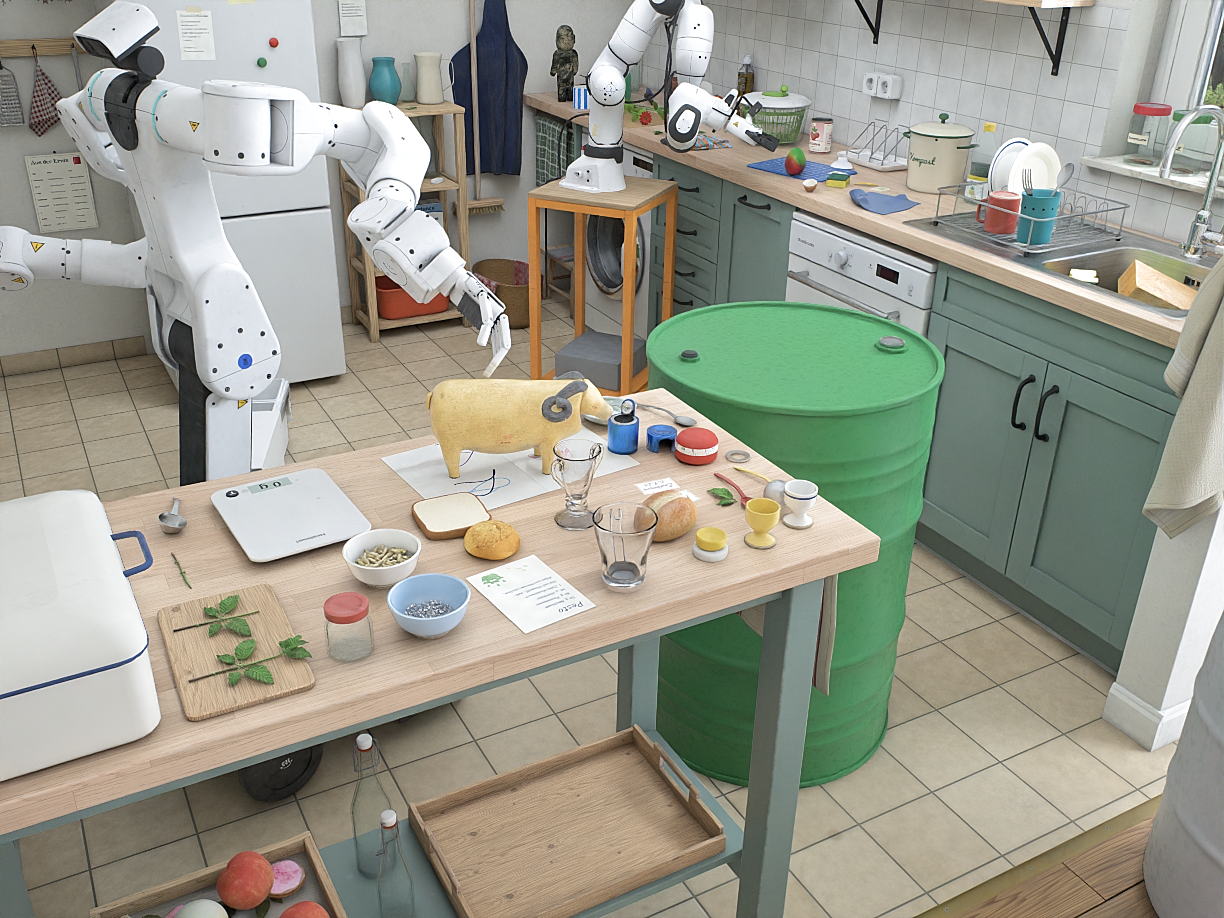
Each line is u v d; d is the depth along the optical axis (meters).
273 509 1.597
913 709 2.652
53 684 1.109
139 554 1.518
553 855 1.928
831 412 2.010
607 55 3.590
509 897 1.847
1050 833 2.309
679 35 3.413
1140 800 2.398
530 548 1.549
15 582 1.180
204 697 1.241
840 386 2.127
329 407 4.120
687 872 1.908
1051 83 3.193
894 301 3.086
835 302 3.308
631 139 4.142
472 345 4.699
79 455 3.744
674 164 3.957
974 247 2.858
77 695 1.127
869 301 3.176
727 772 2.418
